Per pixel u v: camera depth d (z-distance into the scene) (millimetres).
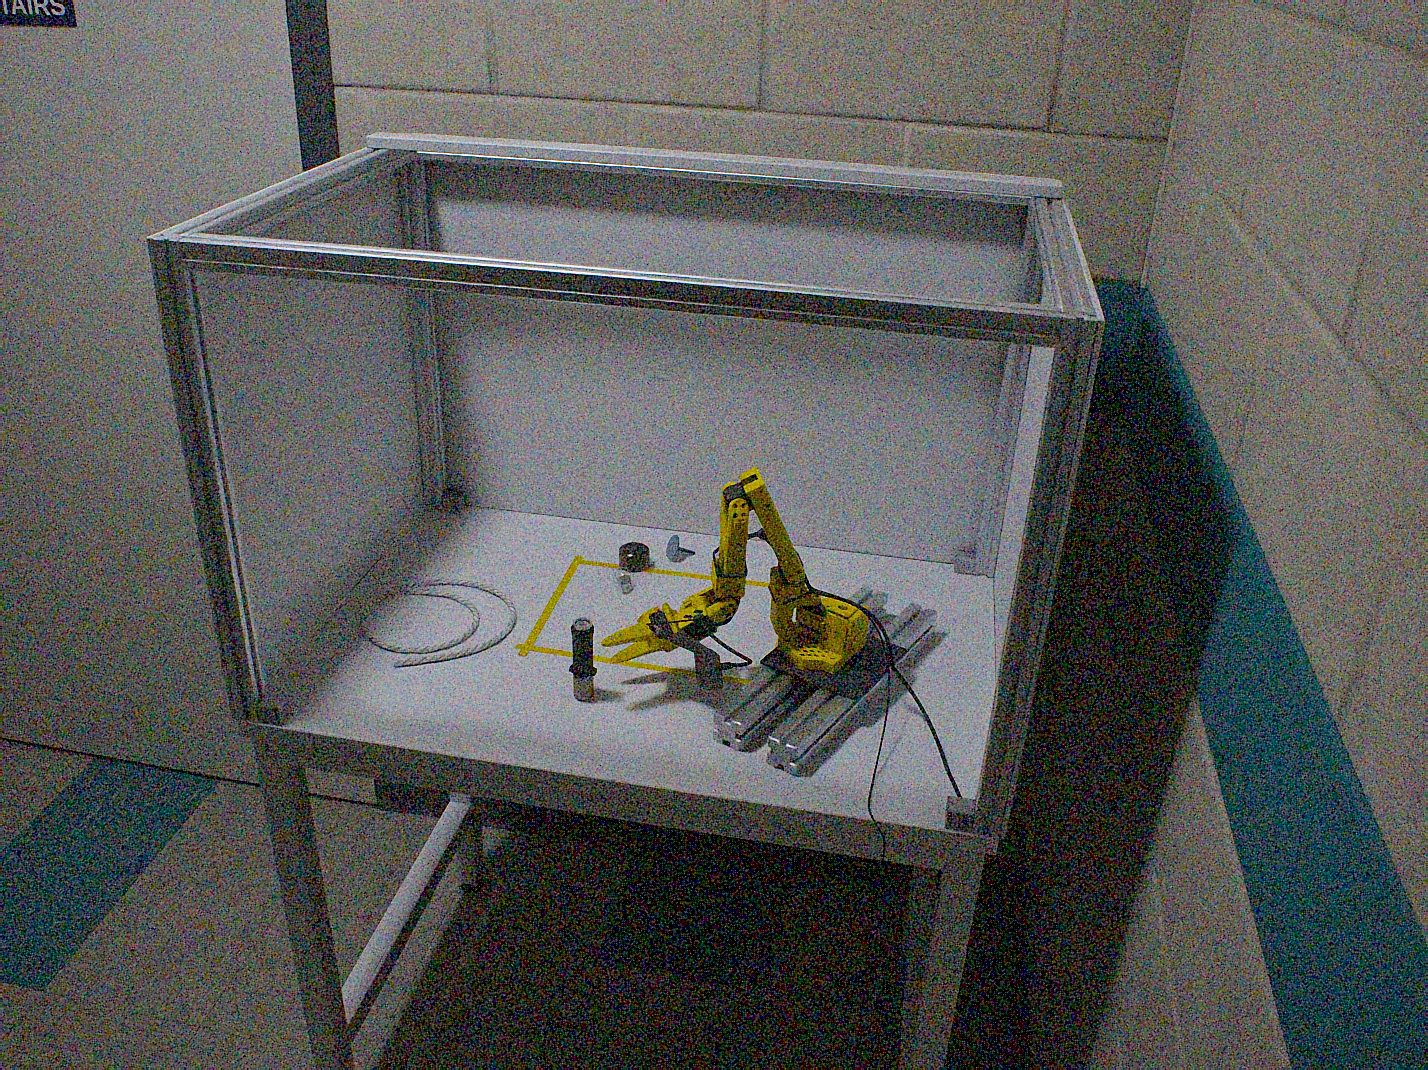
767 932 2259
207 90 1882
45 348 2162
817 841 1384
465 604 1703
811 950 2223
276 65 1843
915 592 1785
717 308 1108
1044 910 1974
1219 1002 978
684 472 1881
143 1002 2056
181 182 1962
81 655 2491
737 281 1113
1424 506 707
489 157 1682
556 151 1566
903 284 1684
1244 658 1040
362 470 1724
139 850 2383
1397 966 662
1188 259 1468
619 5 1720
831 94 1720
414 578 1771
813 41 1692
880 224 1652
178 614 2386
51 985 2077
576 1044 2021
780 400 1797
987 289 1665
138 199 1991
